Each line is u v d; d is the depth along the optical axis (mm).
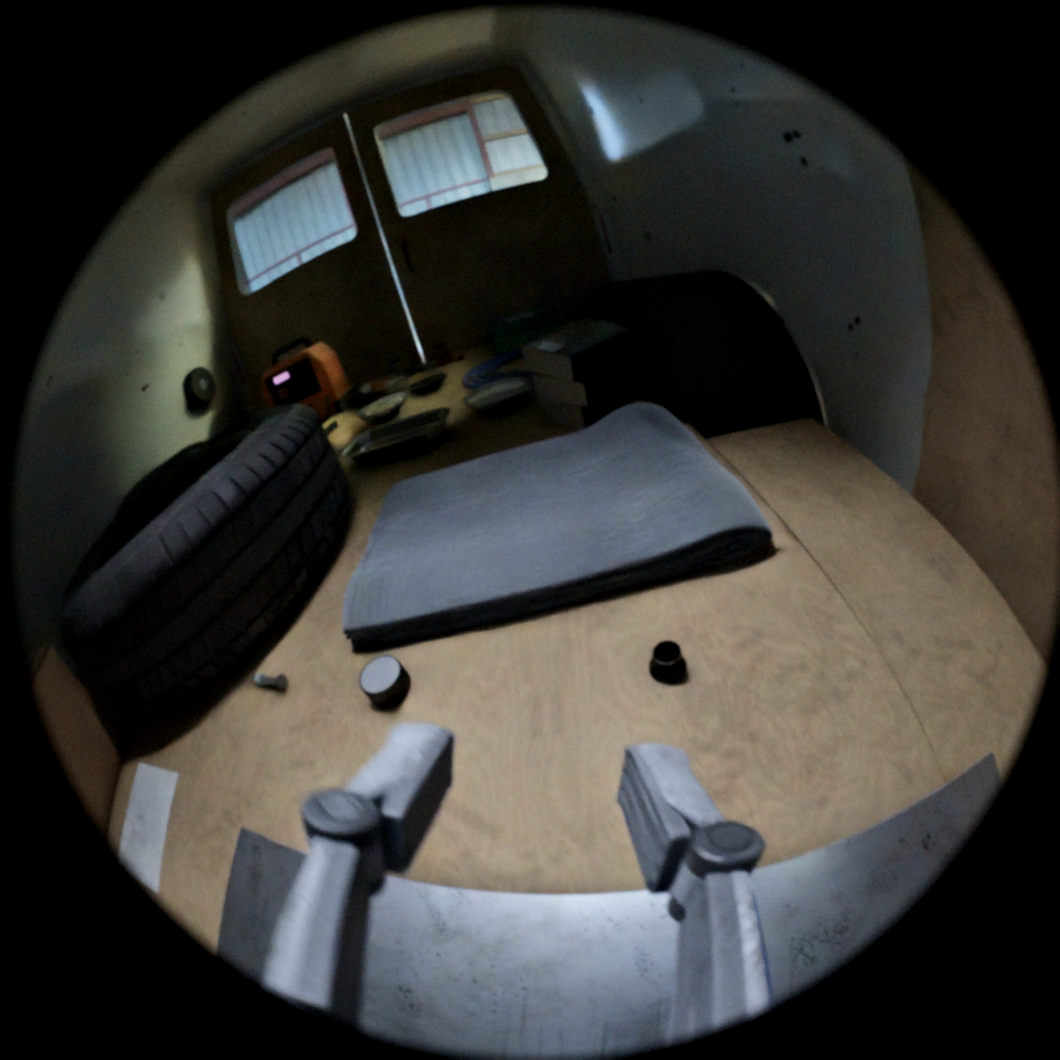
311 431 557
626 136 772
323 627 459
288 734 339
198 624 366
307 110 776
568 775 267
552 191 1285
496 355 1370
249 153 864
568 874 207
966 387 258
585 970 135
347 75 639
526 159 4358
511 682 345
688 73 358
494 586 398
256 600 431
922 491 392
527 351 677
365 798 53
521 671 352
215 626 384
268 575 442
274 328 1468
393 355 1630
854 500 401
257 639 469
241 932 142
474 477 575
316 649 431
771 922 127
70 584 354
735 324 646
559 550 409
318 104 769
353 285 1432
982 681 179
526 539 432
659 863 51
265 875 197
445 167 4394
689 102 440
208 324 1278
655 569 384
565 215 1349
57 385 493
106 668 298
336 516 583
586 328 705
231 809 266
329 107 835
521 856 223
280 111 677
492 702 333
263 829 250
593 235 1399
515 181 4421
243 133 679
